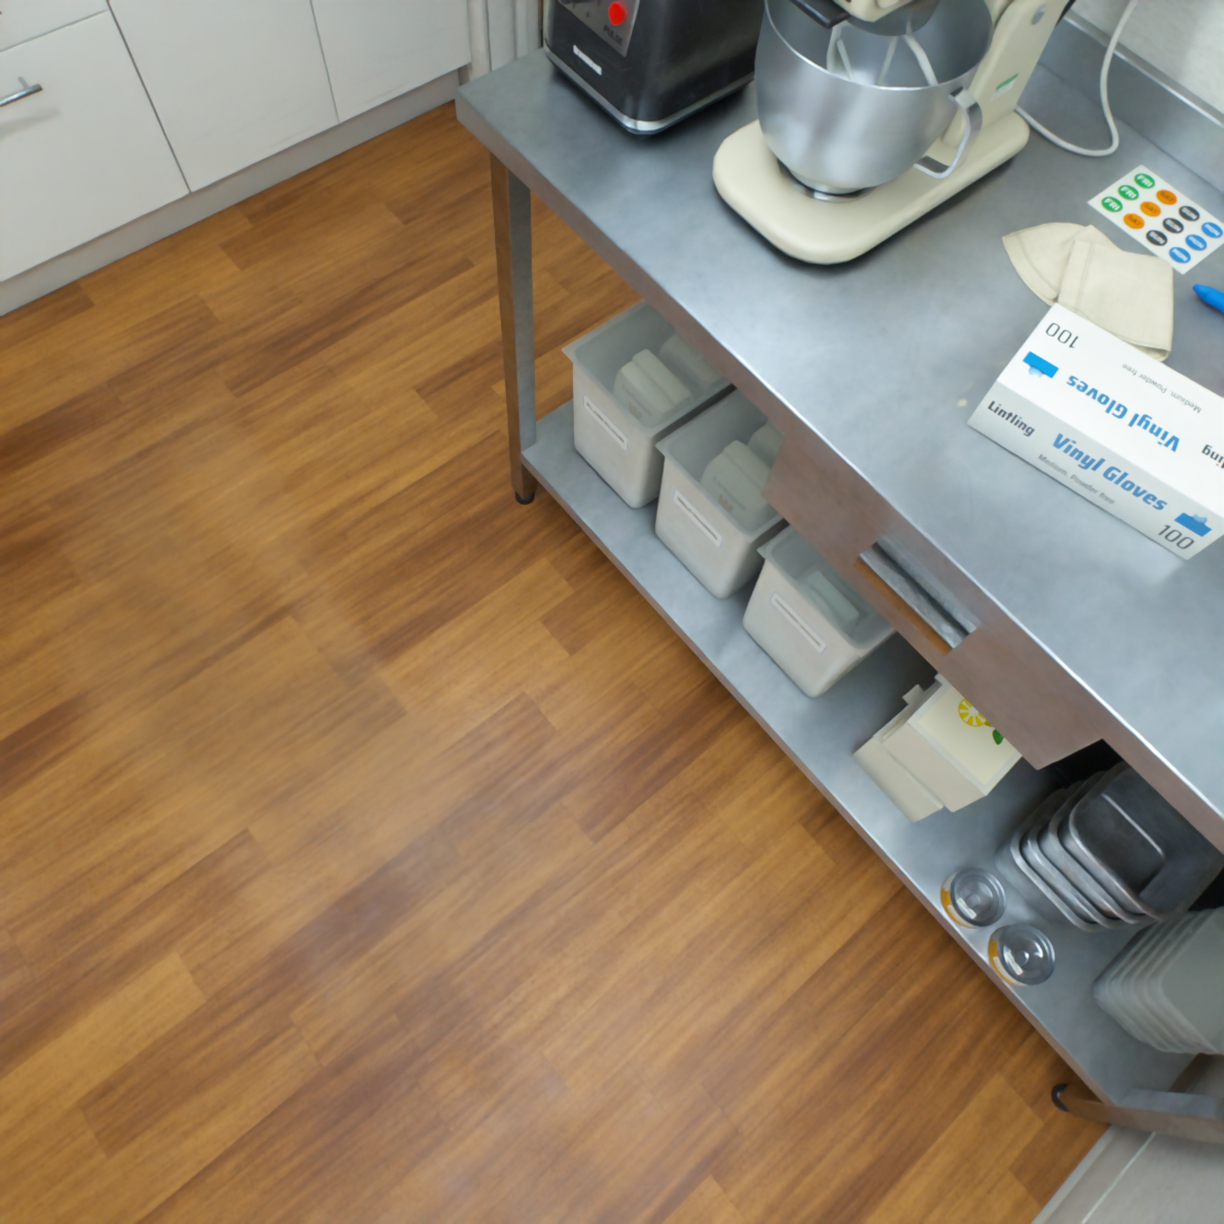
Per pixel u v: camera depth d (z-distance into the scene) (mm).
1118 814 1307
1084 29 1091
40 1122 1385
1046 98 1127
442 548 1826
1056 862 1274
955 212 1035
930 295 981
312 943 1511
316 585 1776
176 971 1482
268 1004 1470
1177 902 1167
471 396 1982
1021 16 901
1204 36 1018
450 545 1830
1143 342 958
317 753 1642
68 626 1711
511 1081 1446
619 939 1543
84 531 1793
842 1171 1423
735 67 1039
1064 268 994
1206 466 822
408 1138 1406
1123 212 1050
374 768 1637
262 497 1849
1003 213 1039
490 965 1514
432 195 2219
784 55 835
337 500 1857
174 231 2117
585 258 2166
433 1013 1479
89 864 1541
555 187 1016
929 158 907
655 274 970
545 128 1050
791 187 985
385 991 1488
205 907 1524
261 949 1503
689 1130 1434
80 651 1693
